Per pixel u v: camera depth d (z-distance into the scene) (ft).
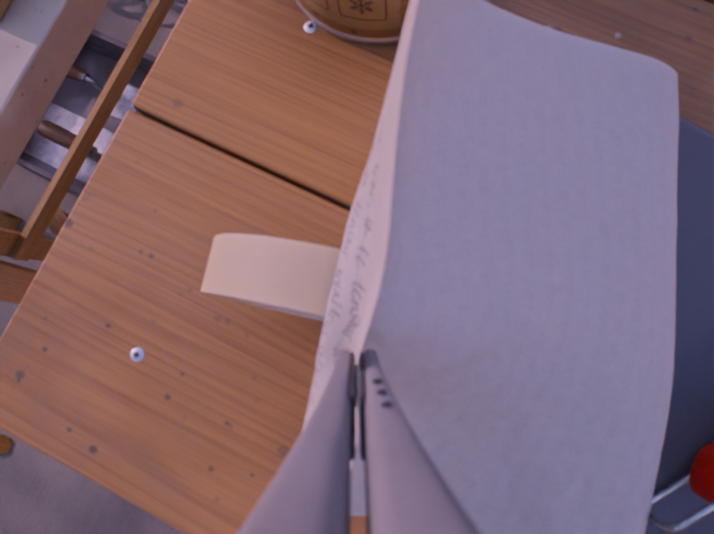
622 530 0.688
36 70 1.211
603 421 0.663
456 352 0.574
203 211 0.882
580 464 0.676
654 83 0.714
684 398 0.779
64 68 1.280
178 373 0.847
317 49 0.910
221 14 0.931
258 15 0.926
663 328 0.678
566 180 0.641
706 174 0.822
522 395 0.638
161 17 3.234
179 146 0.901
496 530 0.728
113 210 0.893
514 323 0.588
